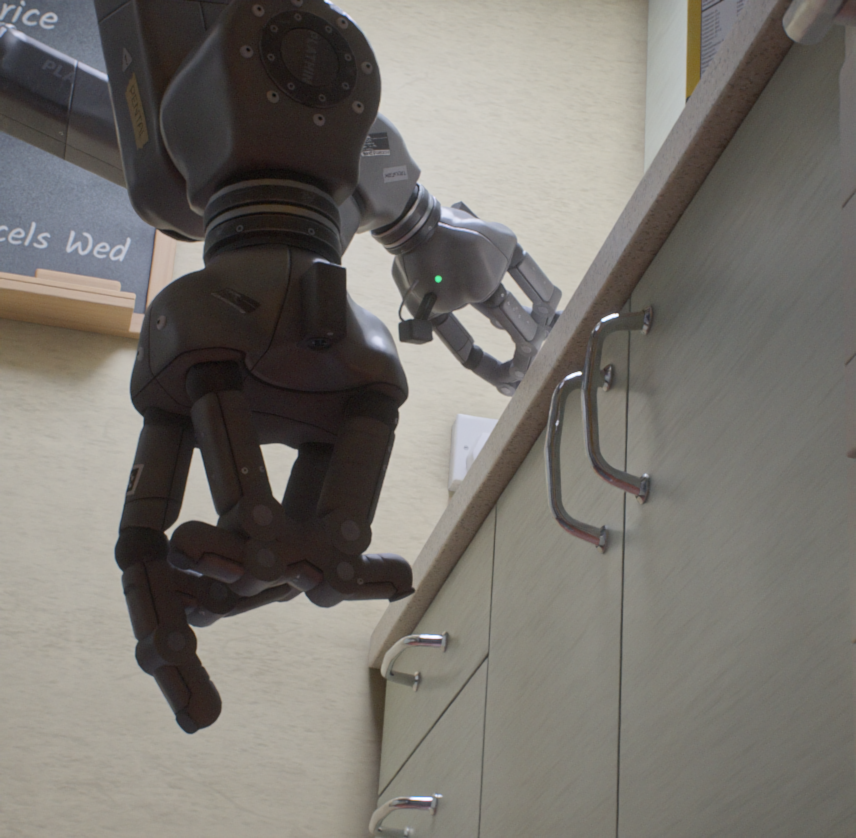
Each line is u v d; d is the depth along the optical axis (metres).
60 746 2.223
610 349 1.552
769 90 1.268
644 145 2.701
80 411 2.380
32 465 2.341
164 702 2.266
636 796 1.322
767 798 1.093
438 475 2.447
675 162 1.375
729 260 1.295
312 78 0.913
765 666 1.124
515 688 1.694
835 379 1.084
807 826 1.034
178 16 0.993
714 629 1.218
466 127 2.652
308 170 0.905
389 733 2.245
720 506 1.240
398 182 1.704
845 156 1.085
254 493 0.828
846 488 1.047
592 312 1.555
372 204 1.682
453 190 2.610
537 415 1.720
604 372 1.536
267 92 0.901
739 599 1.182
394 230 1.719
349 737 2.296
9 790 2.193
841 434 1.064
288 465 2.410
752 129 1.289
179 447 0.869
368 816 2.266
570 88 2.711
